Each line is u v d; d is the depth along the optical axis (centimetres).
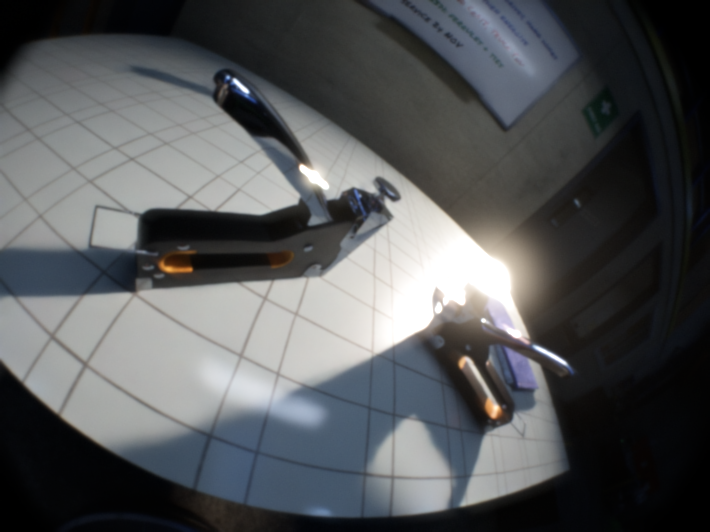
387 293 29.1
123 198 13.9
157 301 12.4
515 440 27.2
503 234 124.5
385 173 67.8
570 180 95.8
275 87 63.1
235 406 11.9
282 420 13.1
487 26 59.2
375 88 86.3
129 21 38.9
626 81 50.1
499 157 97.9
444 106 87.5
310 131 51.2
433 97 85.7
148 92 22.8
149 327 11.2
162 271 11.9
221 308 15.2
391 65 78.9
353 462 13.7
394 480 14.2
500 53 65.9
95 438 5.9
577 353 203.8
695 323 160.0
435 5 57.7
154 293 12.5
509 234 123.4
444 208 119.7
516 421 30.7
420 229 54.1
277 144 9.8
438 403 22.6
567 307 157.2
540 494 79.7
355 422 16.0
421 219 60.3
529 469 24.7
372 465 14.3
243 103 7.3
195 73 36.2
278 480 10.4
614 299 306.7
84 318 8.5
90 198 11.7
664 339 186.8
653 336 183.1
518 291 185.1
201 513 39.6
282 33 70.8
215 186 21.6
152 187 16.4
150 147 18.4
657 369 273.0
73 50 14.6
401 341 25.2
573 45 51.3
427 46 69.3
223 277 15.8
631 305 157.1
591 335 189.9
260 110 8.0
